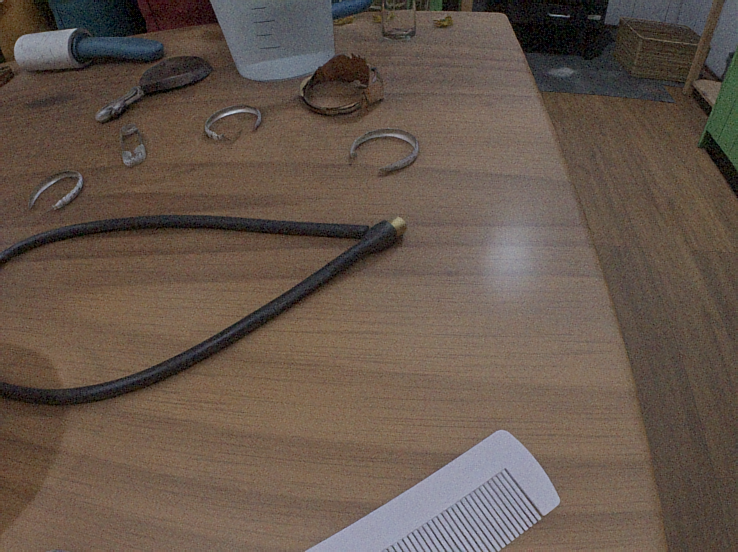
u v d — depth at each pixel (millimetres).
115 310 226
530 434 173
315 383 194
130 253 254
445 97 349
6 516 155
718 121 1593
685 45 2003
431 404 184
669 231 1437
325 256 242
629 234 1436
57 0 552
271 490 165
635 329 1195
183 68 394
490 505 156
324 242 249
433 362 197
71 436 180
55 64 461
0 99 455
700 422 999
